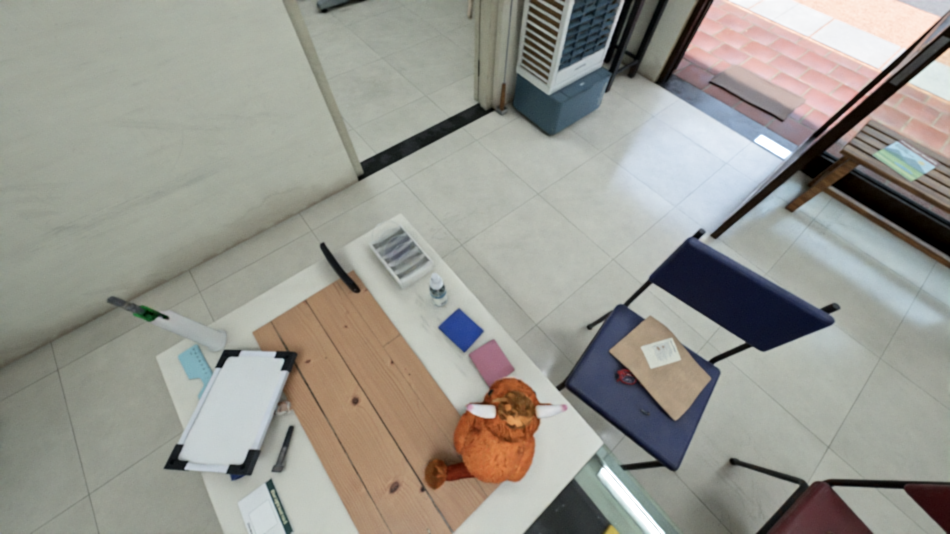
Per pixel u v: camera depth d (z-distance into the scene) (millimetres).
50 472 1271
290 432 564
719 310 959
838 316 1705
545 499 540
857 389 1532
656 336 1118
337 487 535
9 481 1254
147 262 1533
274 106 1421
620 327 1170
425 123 2287
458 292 709
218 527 1211
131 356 1485
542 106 2136
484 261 1783
